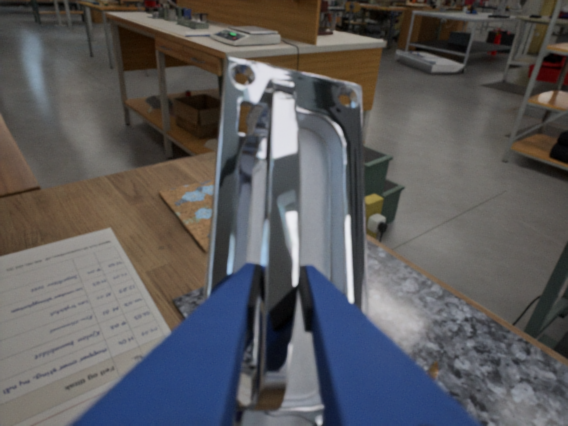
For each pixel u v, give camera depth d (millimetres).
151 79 5051
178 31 2472
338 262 159
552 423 374
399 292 518
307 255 164
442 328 469
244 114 2194
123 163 2902
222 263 141
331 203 173
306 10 2281
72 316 455
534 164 3335
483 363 429
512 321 1753
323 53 2356
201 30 2570
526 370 424
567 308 1762
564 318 1788
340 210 163
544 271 2077
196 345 73
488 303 1844
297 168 126
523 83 6142
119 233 601
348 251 156
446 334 461
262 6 2572
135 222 629
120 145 3183
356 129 174
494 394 397
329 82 176
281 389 107
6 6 11146
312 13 2251
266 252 116
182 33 2409
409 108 4579
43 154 2956
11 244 564
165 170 794
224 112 157
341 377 64
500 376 416
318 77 175
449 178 3000
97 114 3790
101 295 486
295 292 115
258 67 168
